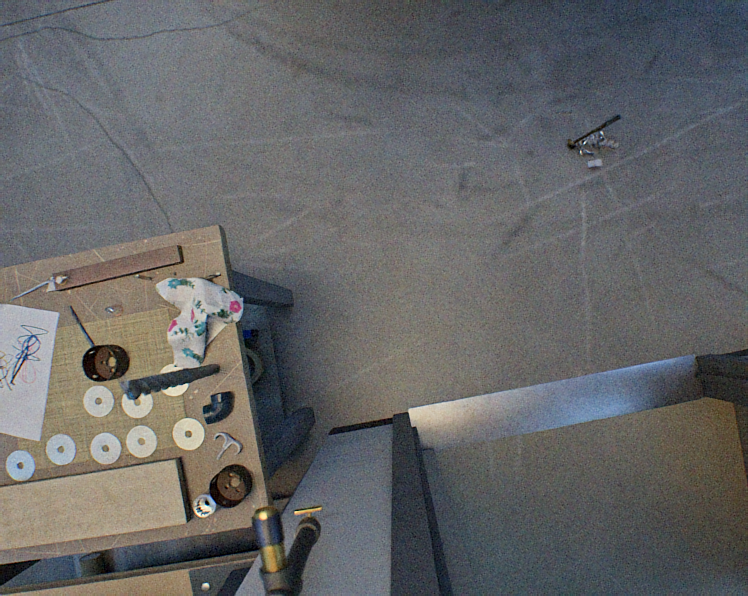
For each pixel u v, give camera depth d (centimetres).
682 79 185.2
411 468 111.0
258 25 188.4
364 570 70.3
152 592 92.4
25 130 188.3
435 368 182.6
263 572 51.9
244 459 93.0
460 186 184.9
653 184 183.9
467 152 185.3
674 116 184.7
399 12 187.7
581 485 180.2
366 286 184.1
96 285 94.7
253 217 185.7
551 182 184.5
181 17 189.0
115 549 162.1
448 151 185.5
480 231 184.2
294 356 183.5
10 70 189.3
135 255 92.9
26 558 92.9
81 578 95.7
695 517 179.1
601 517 179.7
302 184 185.8
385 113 186.3
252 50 188.0
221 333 94.0
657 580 178.5
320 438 182.3
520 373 182.1
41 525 90.5
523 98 185.8
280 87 187.3
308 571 73.0
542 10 186.9
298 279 184.6
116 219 186.4
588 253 183.3
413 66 186.8
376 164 185.7
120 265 92.9
